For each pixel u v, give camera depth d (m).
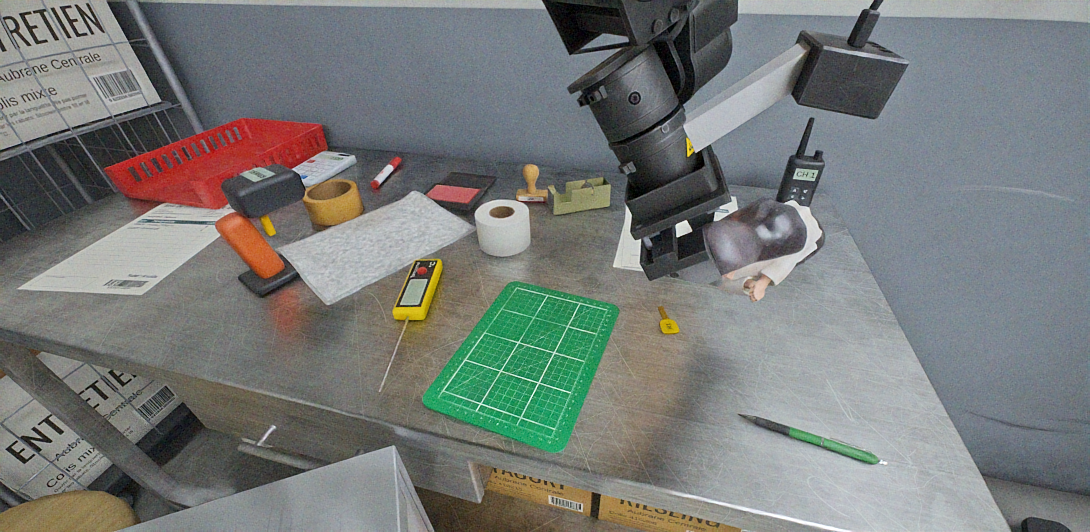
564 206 0.812
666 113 0.285
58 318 0.601
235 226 0.591
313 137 1.051
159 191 0.911
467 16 0.881
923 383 0.499
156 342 0.562
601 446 0.441
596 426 0.460
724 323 0.583
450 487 0.552
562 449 0.437
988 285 0.942
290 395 0.494
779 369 0.518
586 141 0.978
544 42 0.875
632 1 0.225
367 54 0.983
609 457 0.431
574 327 0.576
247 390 0.504
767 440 0.444
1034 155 0.780
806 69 0.245
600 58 0.866
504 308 0.608
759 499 0.396
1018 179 0.808
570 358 0.533
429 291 0.615
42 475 0.993
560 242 0.747
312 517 0.413
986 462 1.253
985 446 1.218
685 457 0.430
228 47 1.062
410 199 0.860
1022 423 1.139
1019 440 1.175
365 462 0.458
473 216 0.821
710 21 0.280
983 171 0.815
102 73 1.002
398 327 0.582
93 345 0.559
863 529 0.374
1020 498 1.230
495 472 1.000
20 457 0.950
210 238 0.765
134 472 0.983
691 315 0.597
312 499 0.427
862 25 0.233
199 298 0.634
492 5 0.859
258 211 0.597
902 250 0.943
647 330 0.574
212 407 0.596
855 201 0.907
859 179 0.879
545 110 0.959
